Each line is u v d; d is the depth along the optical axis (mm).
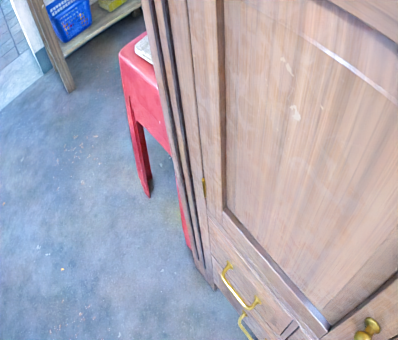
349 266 258
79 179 1193
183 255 993
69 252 1025
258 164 313
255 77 244
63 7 1512
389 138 160
